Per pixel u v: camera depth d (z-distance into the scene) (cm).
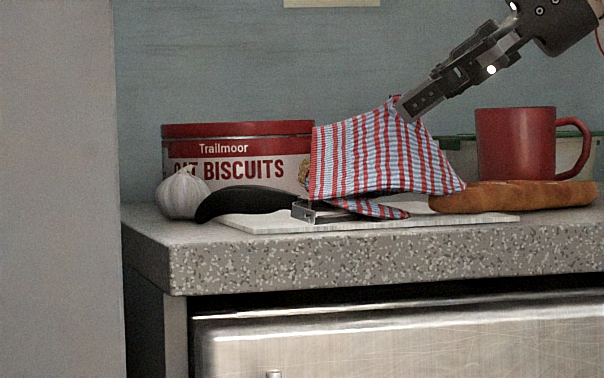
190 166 133.4
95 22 77.9
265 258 108.0
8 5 76.8
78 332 78.2
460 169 165.9
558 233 113.4
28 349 77.6
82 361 78.3
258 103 171.0
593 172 181.3
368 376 110.2
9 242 77.2
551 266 113.4
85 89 77.9
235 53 170.2
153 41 167.9
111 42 78.3
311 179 118.7
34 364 77.7
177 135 144.8
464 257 111.7
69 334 78.1
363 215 117.4
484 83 177.5
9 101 77.0
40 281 77.7
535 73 179.1
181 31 168.6
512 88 178.4
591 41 180.7
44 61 77.4
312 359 109.1
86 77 77.9
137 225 127.8
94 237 78.3
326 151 119.4
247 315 114.4
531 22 114.3
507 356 112.7
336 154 118.8
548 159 141.9
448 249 111.3
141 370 124.9
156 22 167.9
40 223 77.6
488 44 112.2
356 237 109.6
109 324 78.6
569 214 124.0
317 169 118.7
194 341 110.7
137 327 126.4
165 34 168.2
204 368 107.8
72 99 77.8
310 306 115.7
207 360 107.6
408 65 175.2
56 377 78.0
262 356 108.2
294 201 118.3
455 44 176.5
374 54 174.2
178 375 110.8
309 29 172.2
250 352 108.0
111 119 78.3
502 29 114.2
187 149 144.0
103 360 78.6
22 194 77.3
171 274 106.4
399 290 123.2
